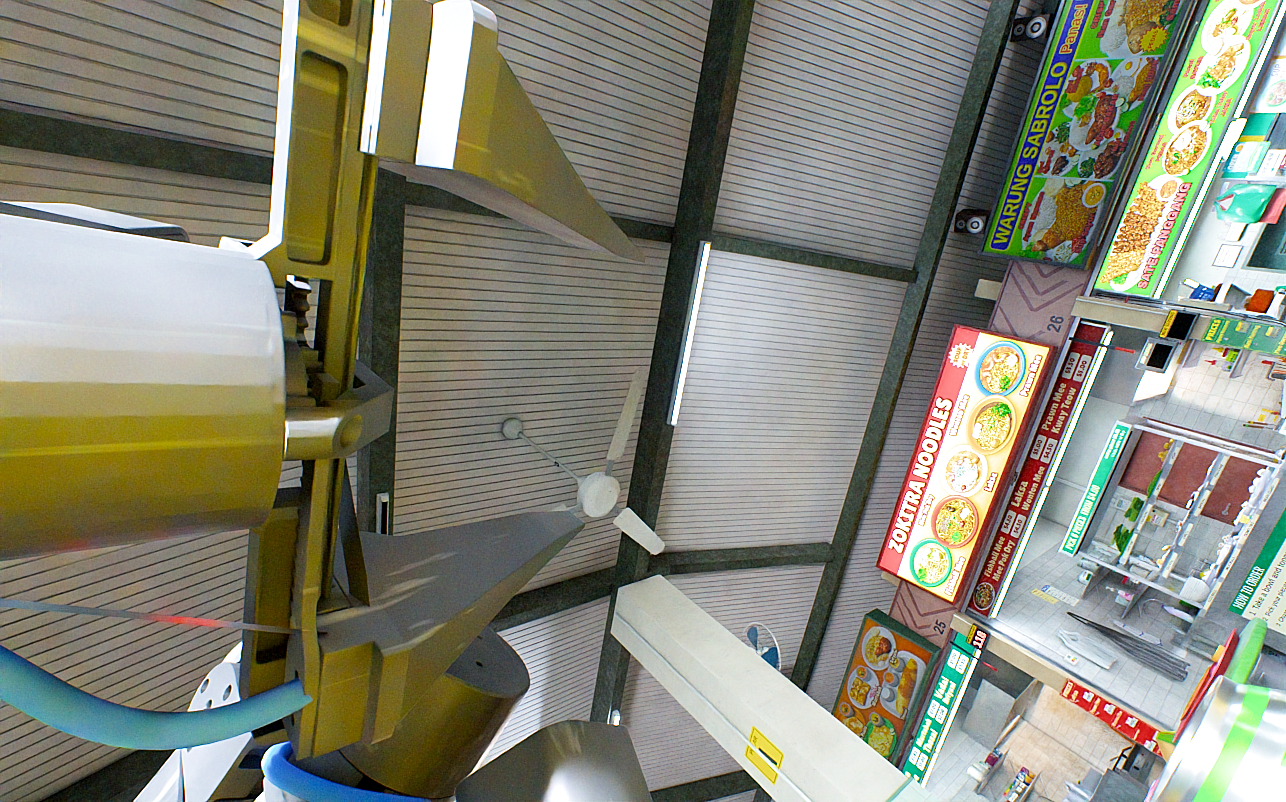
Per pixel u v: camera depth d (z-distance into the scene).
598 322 3.838
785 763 3.152
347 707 0.136
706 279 4.317
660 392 3.923
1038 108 4.307
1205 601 4.248
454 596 0.154
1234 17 3.739
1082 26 4.088
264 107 2.337
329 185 0.119
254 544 0.132
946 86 4.474
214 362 0.095
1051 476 4.691
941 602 5.350
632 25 3.280
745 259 4.381
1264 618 3.881
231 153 2.132
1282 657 5.121
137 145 1.913
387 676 0.133
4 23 1.735
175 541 2.543
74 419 0.084
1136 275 4.191
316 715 0.132
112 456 0.088
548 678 4.726
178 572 2.592
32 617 2.212
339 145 0.115
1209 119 3.856
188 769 0.229
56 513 0.088
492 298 3.318
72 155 1.799
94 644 2.413
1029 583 5.968
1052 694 7.879
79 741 2.472
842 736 3.228
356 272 0.125
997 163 4.899
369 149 0.114
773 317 4.643
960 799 6.741
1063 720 7.804
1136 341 5.615
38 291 0.083
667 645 3.845
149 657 2.604
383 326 2.589
